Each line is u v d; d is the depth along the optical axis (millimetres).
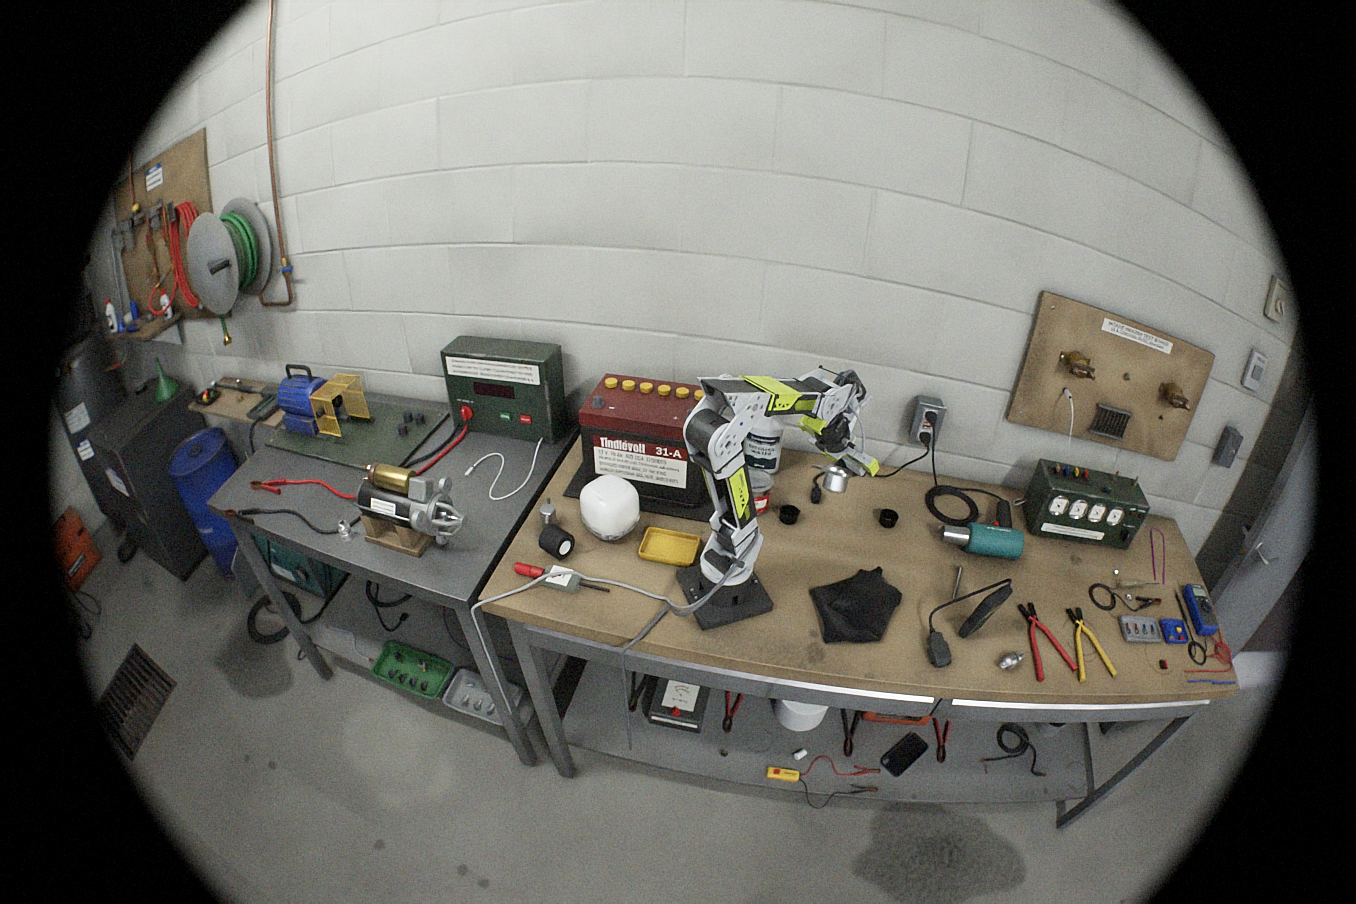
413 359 1596
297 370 1746
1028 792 1323
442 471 1398
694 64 988
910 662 969
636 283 1322
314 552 1160
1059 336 1105
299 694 1706
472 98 1104
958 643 998
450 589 1099
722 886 1343
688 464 1222
